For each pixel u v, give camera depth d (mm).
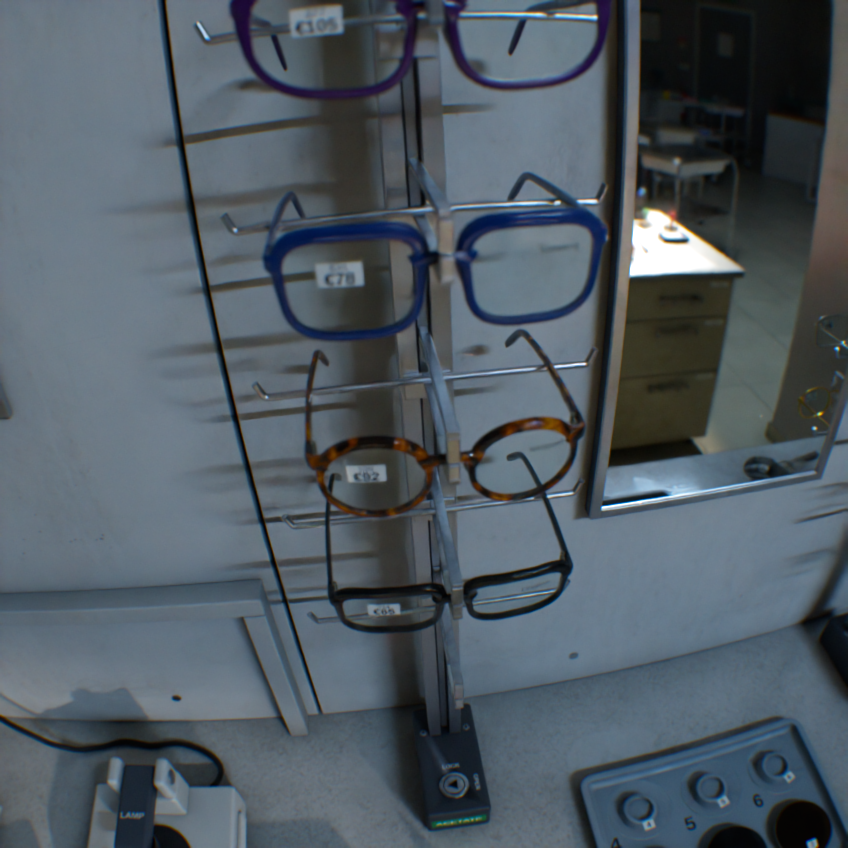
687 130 345
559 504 518
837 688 605
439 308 341
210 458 455
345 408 445
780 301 420
